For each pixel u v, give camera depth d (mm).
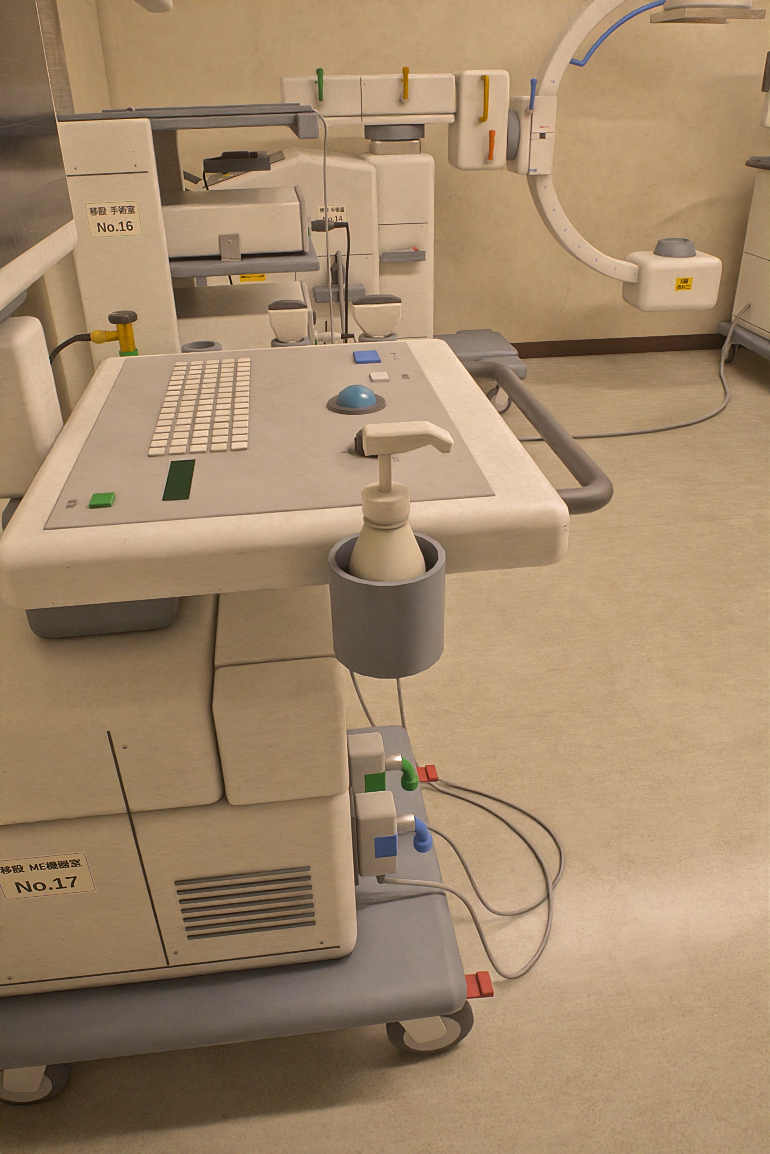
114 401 903
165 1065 1131
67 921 927
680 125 3578
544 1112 1068
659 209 3749
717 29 3403
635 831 1477
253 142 3404
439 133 3477
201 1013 980
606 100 3492
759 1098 1073
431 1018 1076
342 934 1002
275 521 651
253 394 913
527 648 1964
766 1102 1068
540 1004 1199
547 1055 1134
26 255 738
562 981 1230
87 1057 964
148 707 805
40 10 1599
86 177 1527
